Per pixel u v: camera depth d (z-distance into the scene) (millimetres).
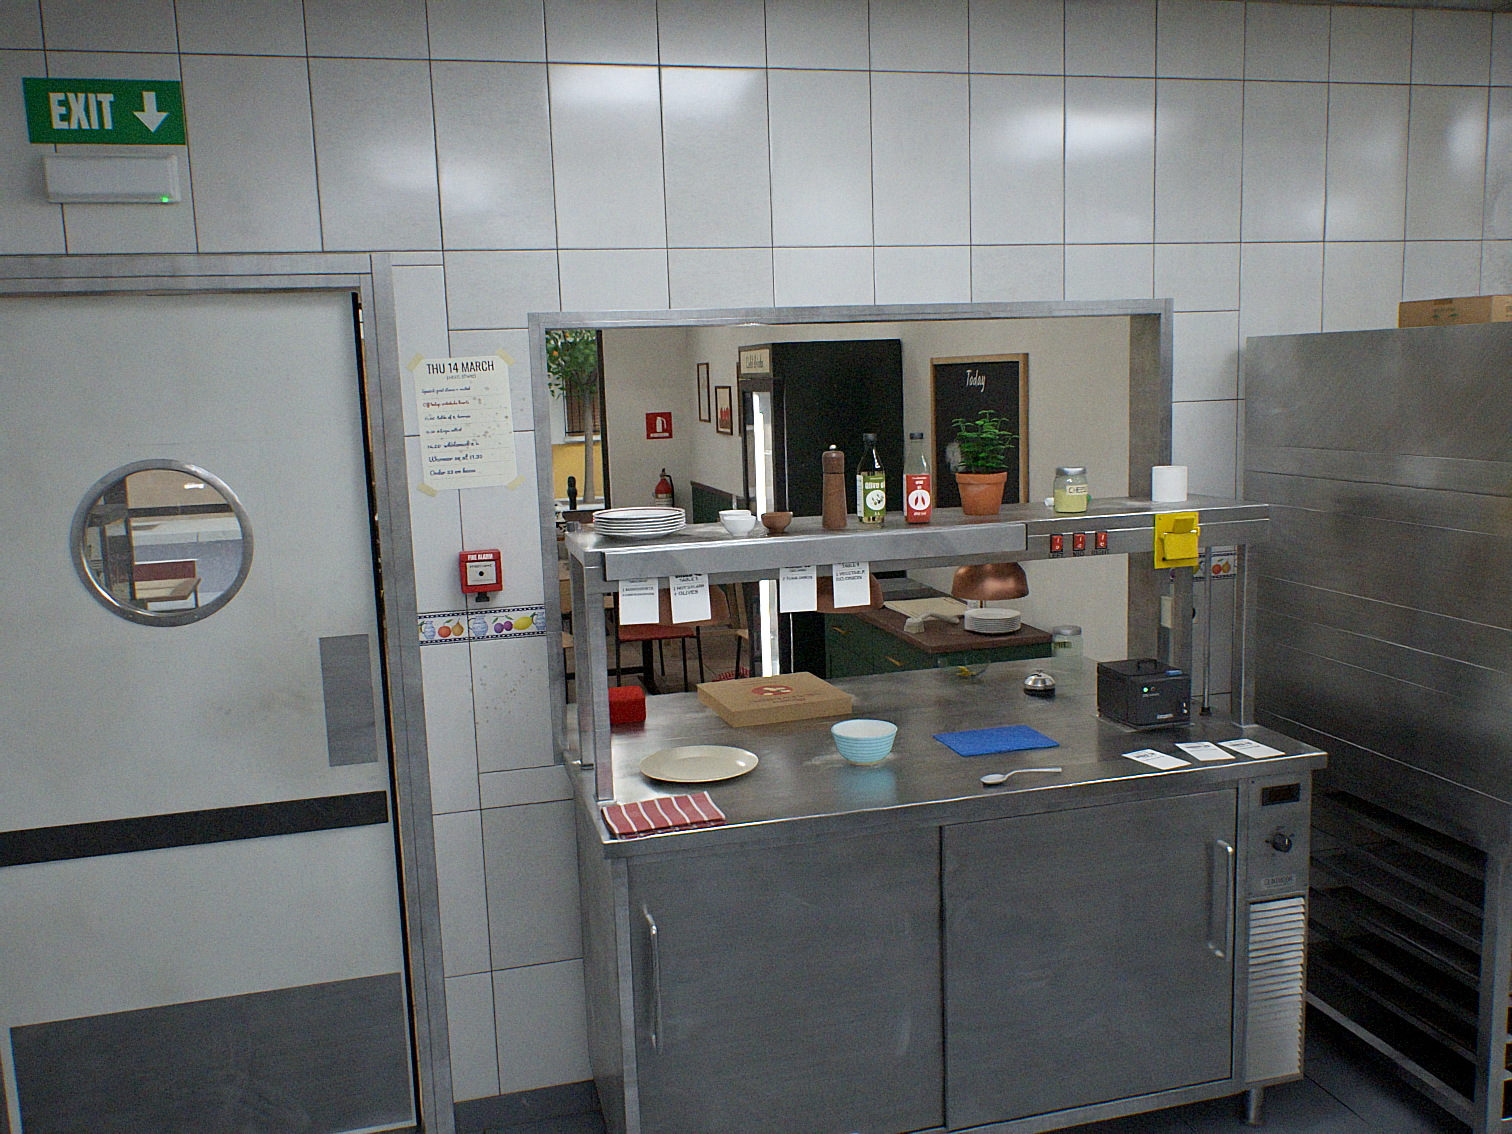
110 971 3001
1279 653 3377
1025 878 2789
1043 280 3306
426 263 2920
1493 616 2694
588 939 3059
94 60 2700
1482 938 2797
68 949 2971
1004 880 2777
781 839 2628
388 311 2902
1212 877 2911
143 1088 3054
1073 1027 2870
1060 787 2748
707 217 3067
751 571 2717
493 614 3063
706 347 9627
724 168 3062
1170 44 3308
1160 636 3529
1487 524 2692
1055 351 4483
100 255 2752
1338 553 3134
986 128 3213
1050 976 2838
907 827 2697
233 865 3040
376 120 2854
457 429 2984
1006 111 3220
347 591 3023
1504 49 3562
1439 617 2837
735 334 8764
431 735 3064
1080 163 3289
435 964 3127
